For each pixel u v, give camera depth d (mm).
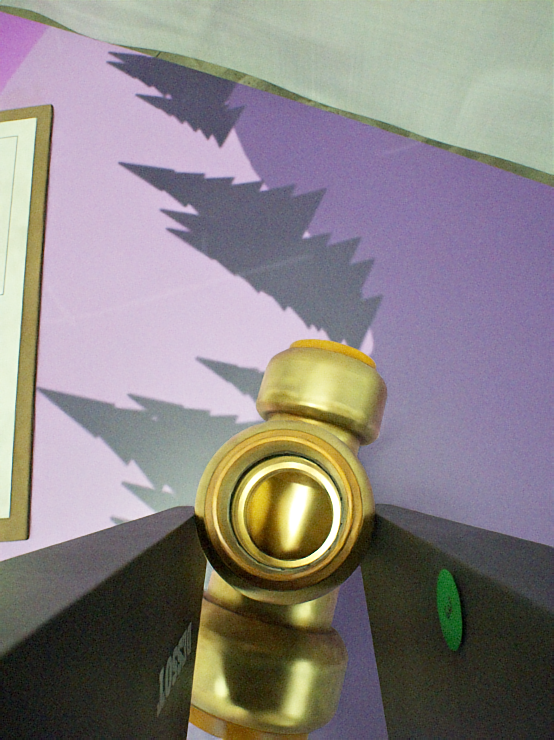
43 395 237
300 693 103
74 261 255
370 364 135
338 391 123
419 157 259
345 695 196
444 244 245
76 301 249
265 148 266
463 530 73
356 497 91
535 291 236
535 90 215
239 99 276
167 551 72
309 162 262
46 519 221
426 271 242
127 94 282
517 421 220
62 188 267
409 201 253
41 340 244
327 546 110
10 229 258
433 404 225
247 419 228
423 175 256
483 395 224
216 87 280
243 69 279
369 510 92
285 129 269
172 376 235
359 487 92
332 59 243
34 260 253
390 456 220
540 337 230
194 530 97
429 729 62
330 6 218
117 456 227
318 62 249
